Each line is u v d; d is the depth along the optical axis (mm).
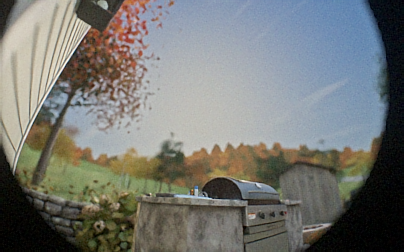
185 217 919
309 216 5422
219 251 931
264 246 1182
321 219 5054
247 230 1167
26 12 286
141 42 6259
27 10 288
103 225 1959
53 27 567
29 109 863
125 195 2495
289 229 1565
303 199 5879
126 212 2233
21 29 298
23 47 393
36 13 333
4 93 385
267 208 1384
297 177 6423
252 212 1231
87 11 785
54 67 1048
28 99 738
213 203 1022
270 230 1340
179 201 982
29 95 727
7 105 449
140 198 1287
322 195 5474
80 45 8094
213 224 997
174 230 929
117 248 1928
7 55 285
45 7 365
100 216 2165
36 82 742
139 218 1215
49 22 508
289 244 1458
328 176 5613
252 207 1255
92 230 1985
